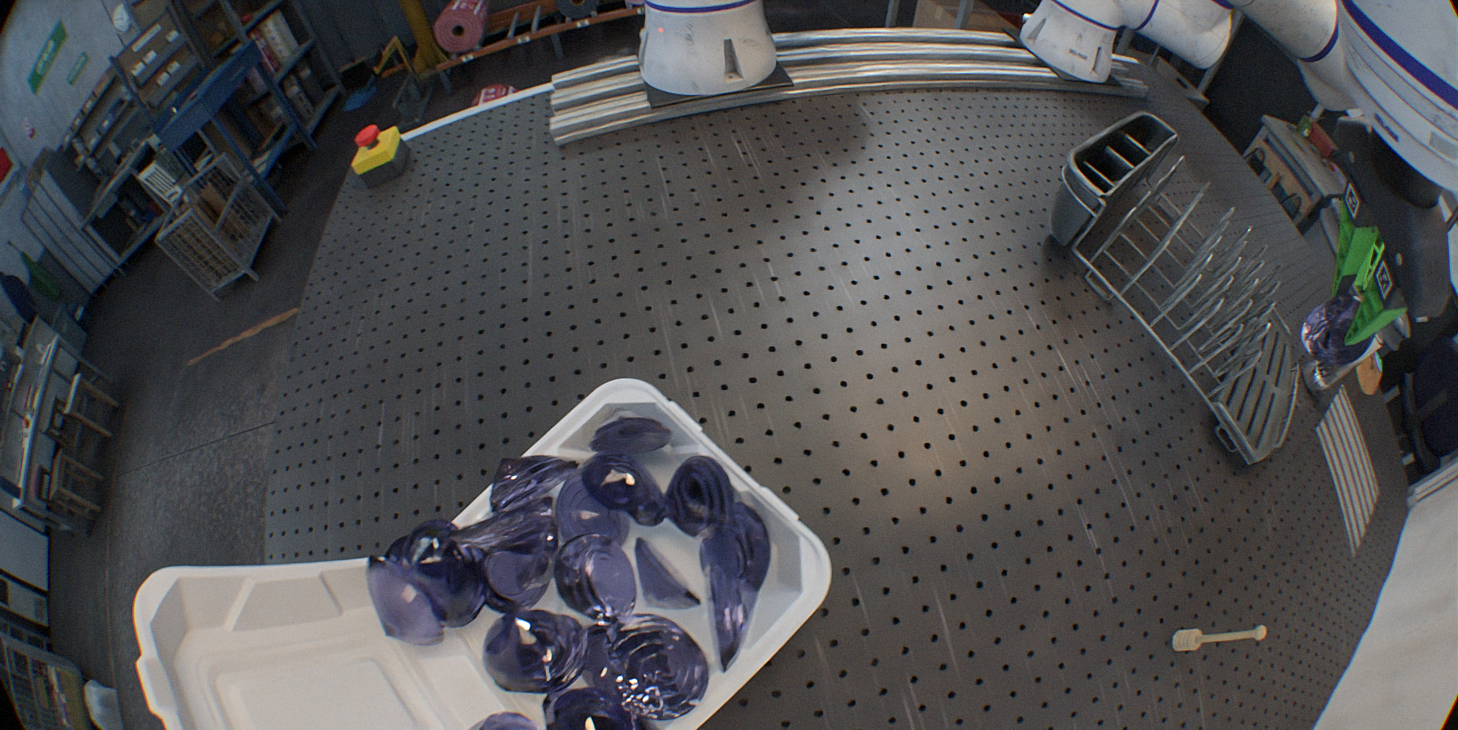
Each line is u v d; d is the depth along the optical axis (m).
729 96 0.593
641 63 0.591
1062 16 0.584
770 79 0.584
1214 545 0.301
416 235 0.522
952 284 0.456
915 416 0.391
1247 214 0.539
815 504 0.359
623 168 0.553
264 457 1.295
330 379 0.425
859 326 0.435
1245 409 0.336
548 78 2.358
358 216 0.555
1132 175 0.416
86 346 1.752
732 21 0.500
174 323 1.697
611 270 0.475
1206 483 0.333
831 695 0.288
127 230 2.126
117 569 0.899
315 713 0.150
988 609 0.312
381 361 0.434
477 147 0.603
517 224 0.516
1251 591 0.266
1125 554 0.315
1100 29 0.555
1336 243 0.678
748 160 0.551
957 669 0.289
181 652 0.098
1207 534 0.308
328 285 0.494
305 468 0.374
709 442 0.340
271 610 0.170
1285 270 0.475
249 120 1.914
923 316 0.438
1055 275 0.461
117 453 1.242
